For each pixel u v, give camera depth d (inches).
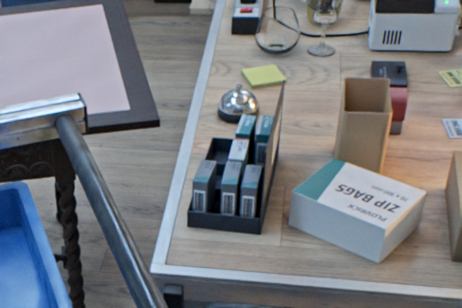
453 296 52.66
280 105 60.90
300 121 69.61
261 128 62.45
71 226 85.08
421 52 76.61
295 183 63.14
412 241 56.95
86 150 42.70
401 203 55.63
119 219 38.07
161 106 138.35
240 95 69.68
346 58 77.01
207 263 57.12
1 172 80.34
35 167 80.35
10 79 85.72
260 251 57.57
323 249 57.15
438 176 62.22
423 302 53.35
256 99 70.20
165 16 164.23
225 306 55.48
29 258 45.74
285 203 61.39
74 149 42.89
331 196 56.88
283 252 57.28
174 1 168.15
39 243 42.50
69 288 106.31
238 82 75.43
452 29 74.56
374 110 63.49
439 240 56.79
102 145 130.96
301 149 66.49
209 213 59.05
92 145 131.21
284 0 87.56
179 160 66.84
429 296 52.96
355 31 80.88
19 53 90.01
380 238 54.45
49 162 80.17
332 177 58.51
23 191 46.10
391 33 75.98
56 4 98.87
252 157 65.37
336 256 56.49
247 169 58.62
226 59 78.91
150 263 108.59
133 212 117.16
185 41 155.35
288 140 67.62
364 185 57.48
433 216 58.76
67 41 91.17
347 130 59.53
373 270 55.12
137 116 77.98
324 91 72.91
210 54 79.95
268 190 60.57
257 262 56.74
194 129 70.13
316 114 70.21
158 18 163.83
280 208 60.99
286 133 68.42
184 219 61.02
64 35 92.37
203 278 56.28
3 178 80.76
